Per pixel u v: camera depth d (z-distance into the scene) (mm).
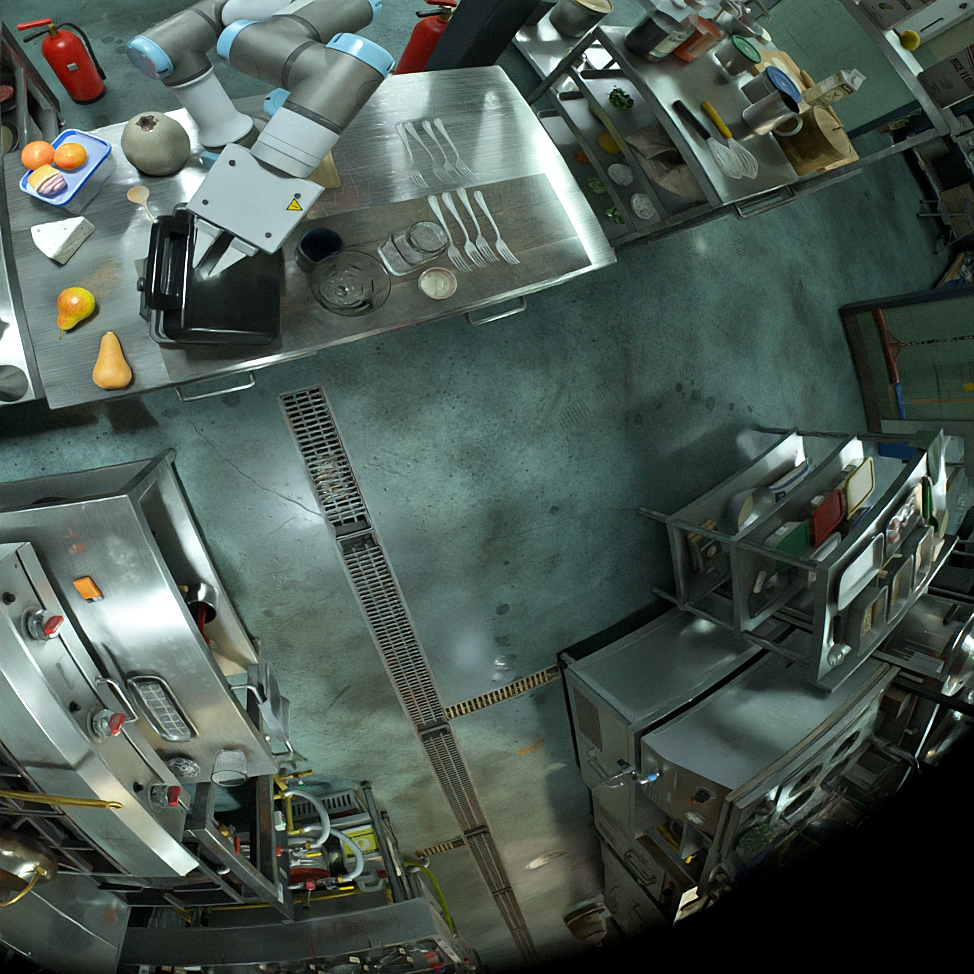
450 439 1430
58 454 1352
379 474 1388
